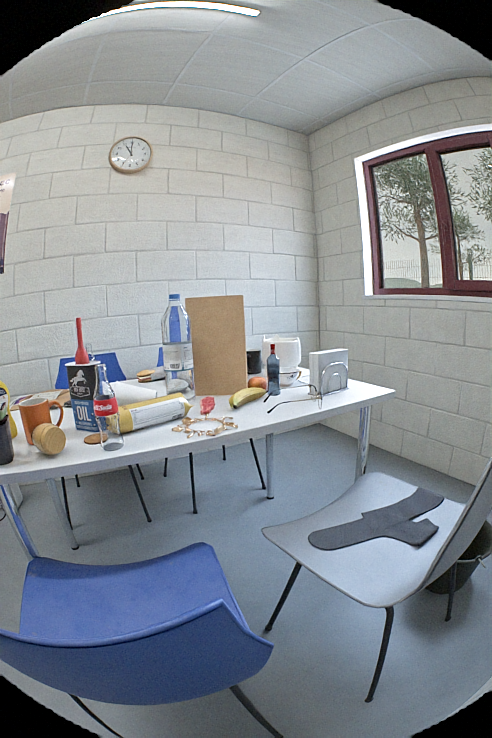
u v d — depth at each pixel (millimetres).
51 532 1236
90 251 1659
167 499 1656
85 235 1620
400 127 1476
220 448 2333
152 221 1816
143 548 1235
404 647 638
